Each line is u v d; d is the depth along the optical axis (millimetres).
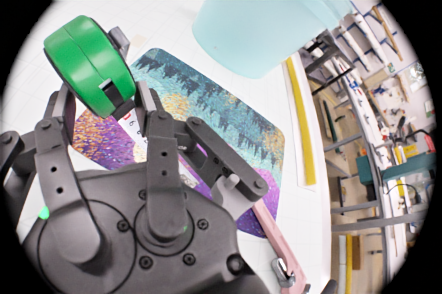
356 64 3493
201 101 311
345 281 1218
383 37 2641
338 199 2242
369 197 1227
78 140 184
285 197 332
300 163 395
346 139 1534
